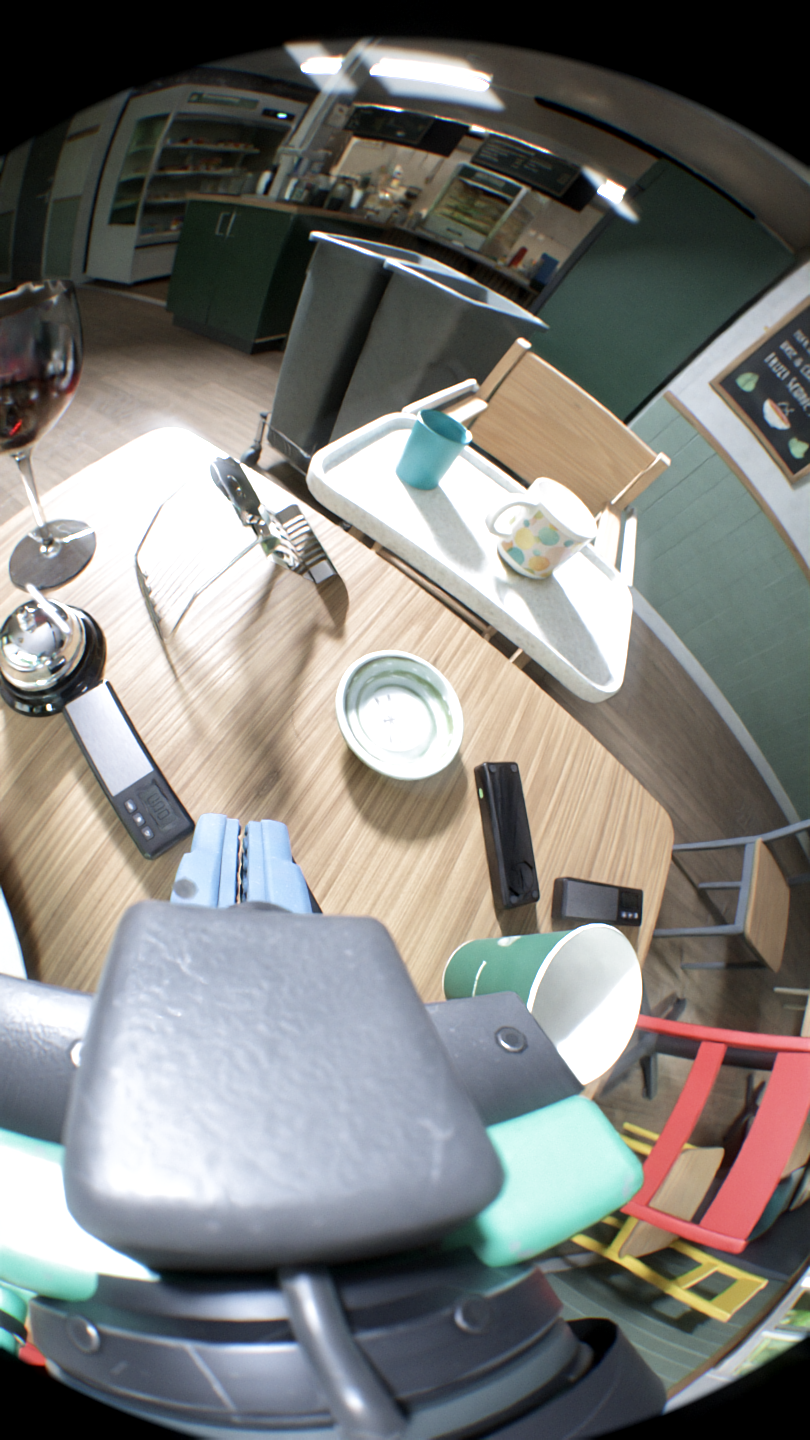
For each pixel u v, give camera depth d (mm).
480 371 853
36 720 207
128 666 242
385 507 385
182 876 72
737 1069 1418
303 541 299
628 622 484
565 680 412
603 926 195
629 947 200
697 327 836
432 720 311
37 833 191
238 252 954
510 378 565
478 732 338
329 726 288
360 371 819
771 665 1708
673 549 1623
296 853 254
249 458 1221
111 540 258
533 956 192
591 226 1992
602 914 314
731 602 1627
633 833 383
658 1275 337
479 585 401
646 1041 1130
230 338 1441
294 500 338
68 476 973
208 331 1421
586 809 363
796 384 696
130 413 1138
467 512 437
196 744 248
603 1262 715
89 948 186
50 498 243
